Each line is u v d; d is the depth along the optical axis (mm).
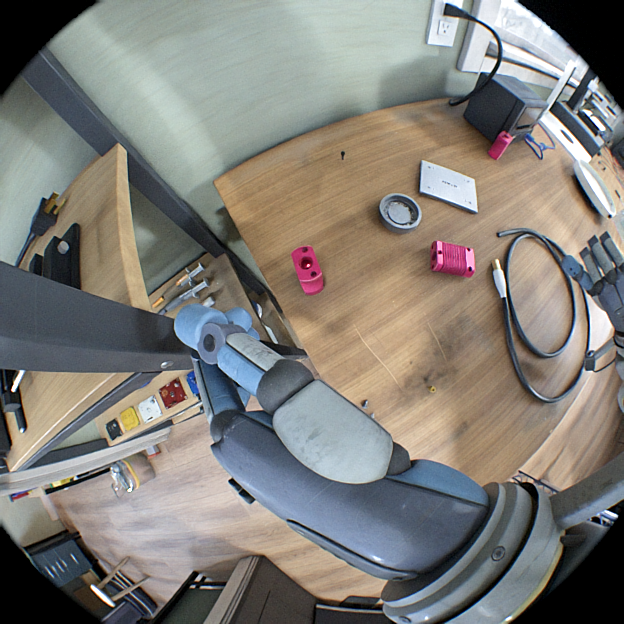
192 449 1011
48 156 101
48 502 915
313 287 206
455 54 182
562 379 174
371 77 225
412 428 195
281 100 222
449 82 253
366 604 650
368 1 95
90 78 71
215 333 73
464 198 228
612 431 574
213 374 80
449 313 212
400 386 205
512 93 143
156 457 1016
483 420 185
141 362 93
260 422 62
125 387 107
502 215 224
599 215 198
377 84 240
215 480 966
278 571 775
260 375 65
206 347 74
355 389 209
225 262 404
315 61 179
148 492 971
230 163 283
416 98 287
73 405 89
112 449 622
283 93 213
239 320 117
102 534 886
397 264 227
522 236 210
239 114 216
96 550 827
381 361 211
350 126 274
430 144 256
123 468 809
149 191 210
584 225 202
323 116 275
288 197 256
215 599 546
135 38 64
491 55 169
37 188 115
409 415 198
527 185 229
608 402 666
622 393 79
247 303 384
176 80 134
